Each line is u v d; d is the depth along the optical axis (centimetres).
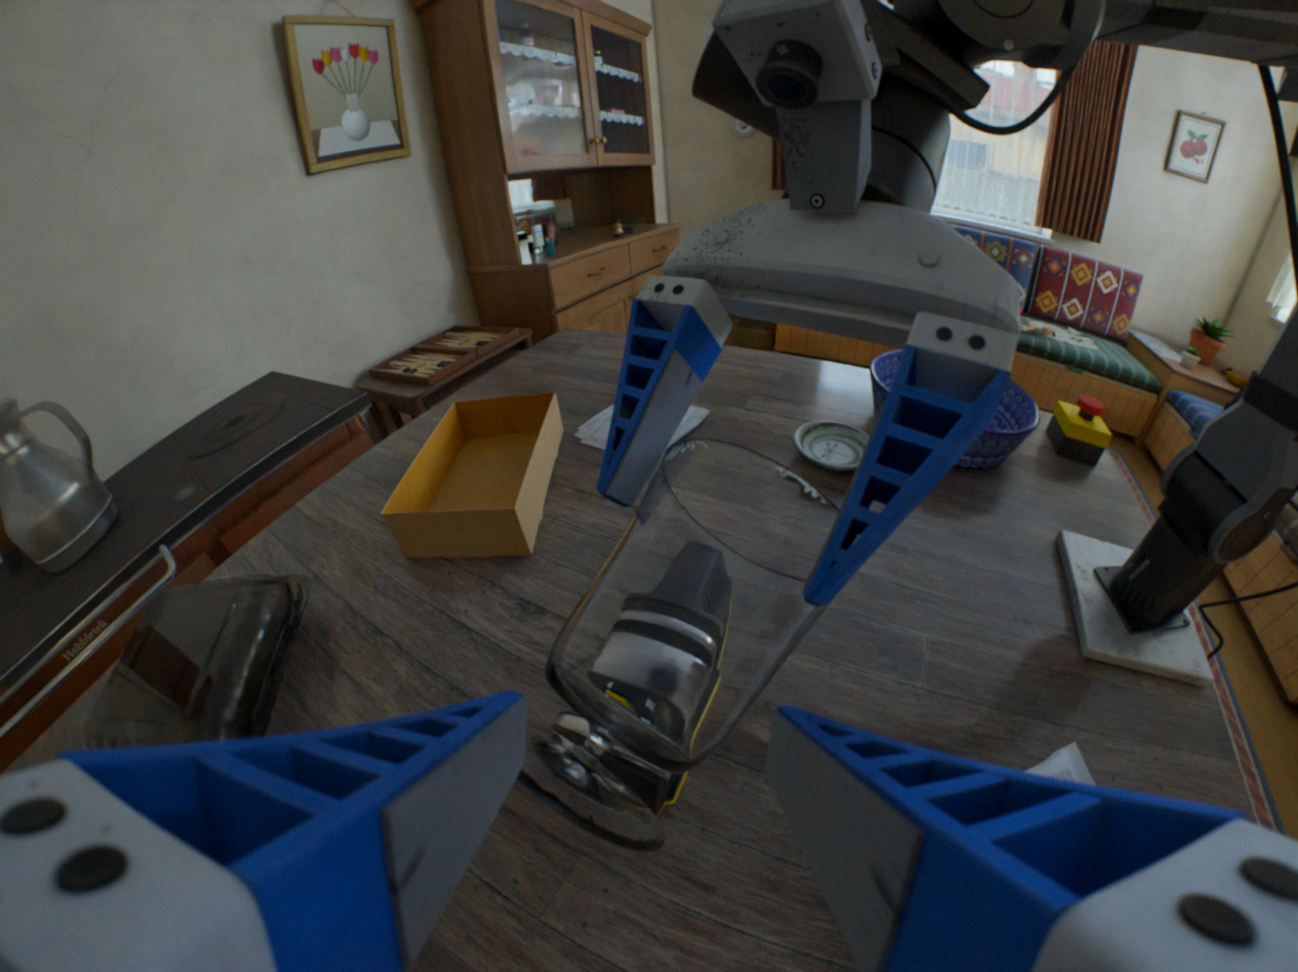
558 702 28.4
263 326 100.1
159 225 63.9
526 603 35.6
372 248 123.7
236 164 75.0
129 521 45.1
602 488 14.5
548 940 16.1
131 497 51.0
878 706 25.5
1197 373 120.3
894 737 23.5
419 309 148.9
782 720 7.6
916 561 34.9
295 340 110.7
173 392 81.0
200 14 46.4
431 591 37.1
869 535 9.7
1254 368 105.4
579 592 36.2
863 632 30.3
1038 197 161.2
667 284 15.3
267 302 98.9
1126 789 15.4
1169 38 6.1
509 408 54.9
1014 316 8.9
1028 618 28.1
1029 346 167.8
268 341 102.9
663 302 15.2
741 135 231.5
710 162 253.7
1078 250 167.1
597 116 153.9
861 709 25.6
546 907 17.6
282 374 88.2
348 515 46.8
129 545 40.3
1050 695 22.6
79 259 49.4
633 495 15.5
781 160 225.5
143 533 42.3
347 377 130.9
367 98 96.6
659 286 15.4
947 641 28.3
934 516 38.9
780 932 15.6
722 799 22.3
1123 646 22.3
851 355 224.9
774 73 7.9
